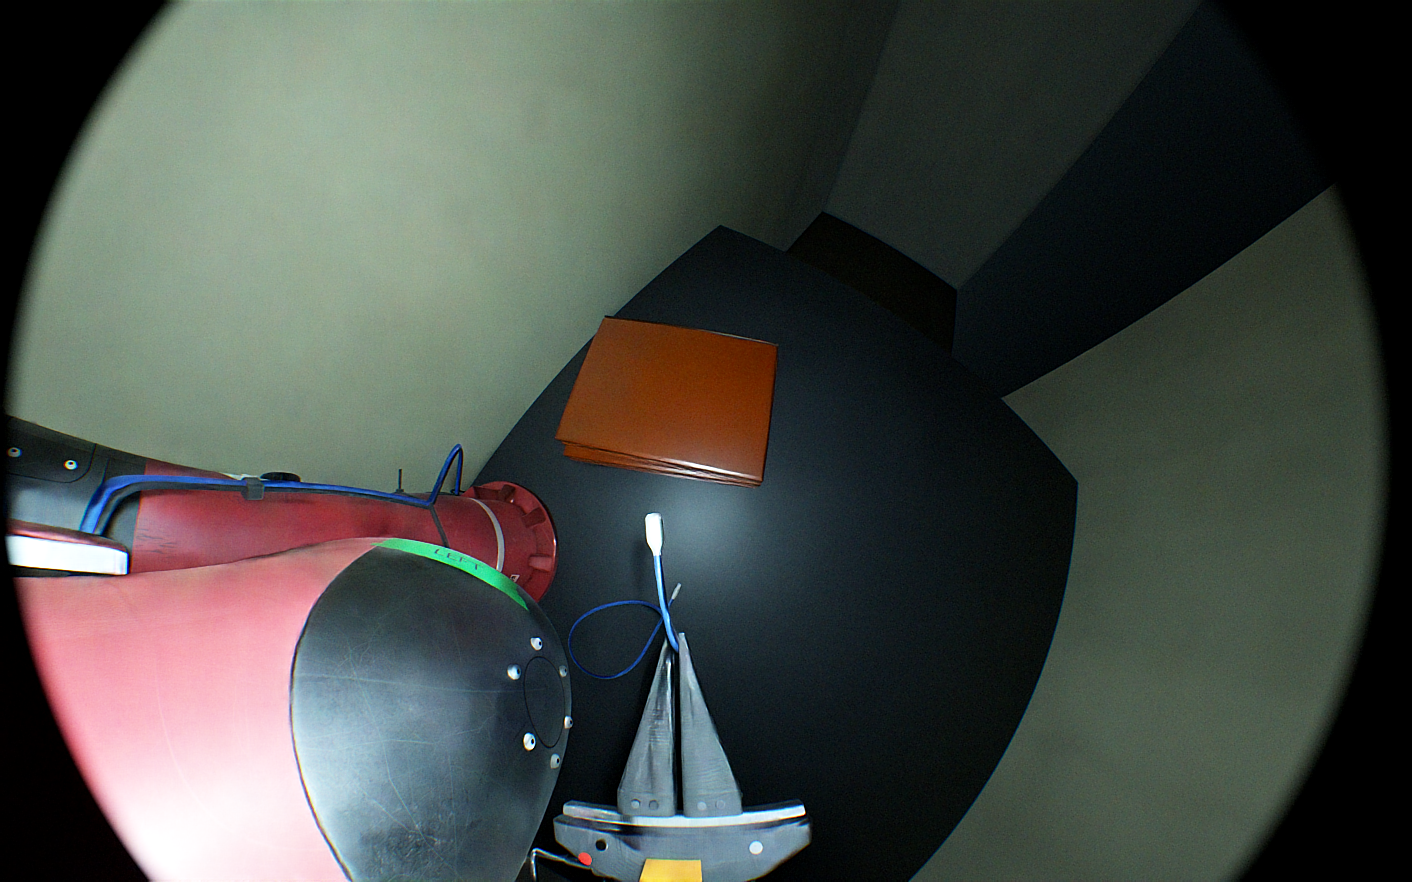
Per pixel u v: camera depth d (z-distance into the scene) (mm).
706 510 393
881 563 372
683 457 353
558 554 367
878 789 252
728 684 322
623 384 381
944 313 1757
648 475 406
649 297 505
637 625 345
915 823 213
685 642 144
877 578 366
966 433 441
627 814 73
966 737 267
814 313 505
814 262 1818
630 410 370
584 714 301
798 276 536
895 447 427
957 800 218
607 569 366
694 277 524
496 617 68
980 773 233
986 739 259
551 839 213
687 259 541
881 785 254
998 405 465
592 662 326
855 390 456
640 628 344
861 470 415
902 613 349
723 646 339
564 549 372
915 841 195
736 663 332
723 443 360
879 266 1864
